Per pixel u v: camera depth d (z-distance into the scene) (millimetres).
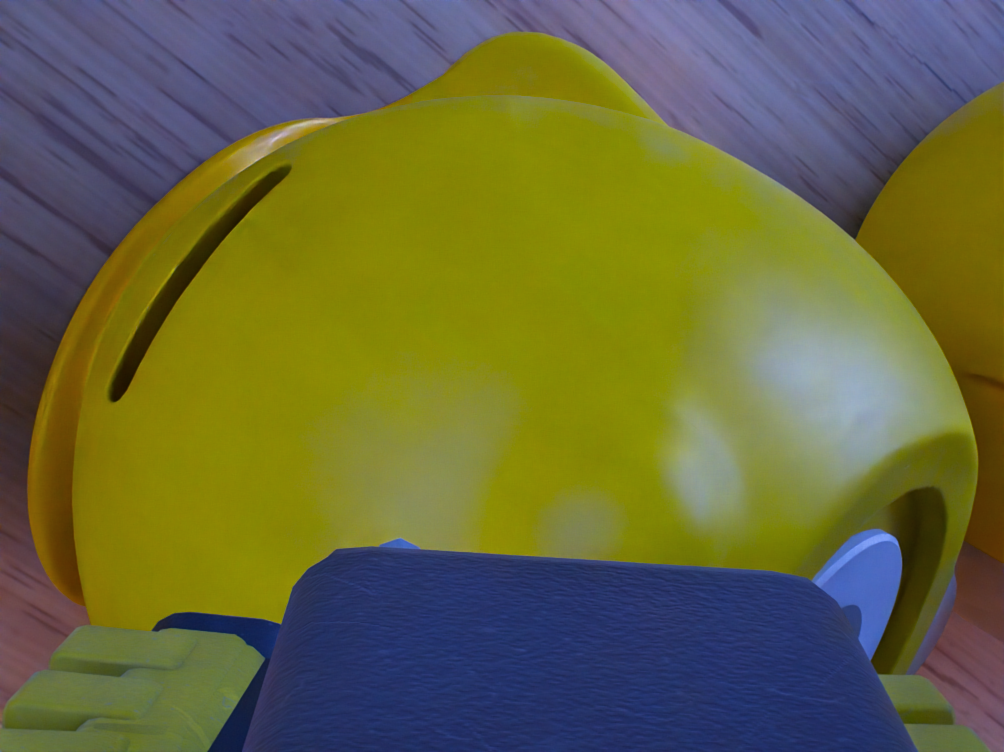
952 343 287
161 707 149
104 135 270
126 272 242
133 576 210
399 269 200
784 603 75
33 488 243
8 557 272
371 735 60
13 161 264
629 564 79
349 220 207
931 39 338
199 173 249
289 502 195
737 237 205
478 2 295
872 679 69
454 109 224
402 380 193
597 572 77
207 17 275
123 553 211
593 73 259
